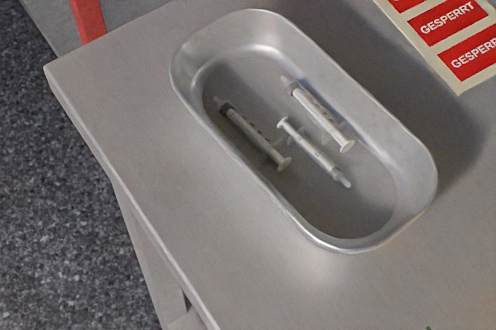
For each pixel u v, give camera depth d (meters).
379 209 0.613
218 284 0.586
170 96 0.666
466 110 0.660
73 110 0.660
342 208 0.613
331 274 0.590
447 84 0.673
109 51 0.689
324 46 0.692
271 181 0.624
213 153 0.640
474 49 0.687
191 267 0.592
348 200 0.616
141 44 0.692
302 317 0.574
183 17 0.707
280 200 0.576
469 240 0.603
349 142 0.625
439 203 0.618
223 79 0.671
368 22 0.705
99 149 0.642
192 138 0.646
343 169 0.629
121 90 0.669
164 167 0.633
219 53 0.678
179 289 1.147
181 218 0.612
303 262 0.594
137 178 0.628
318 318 0.574
